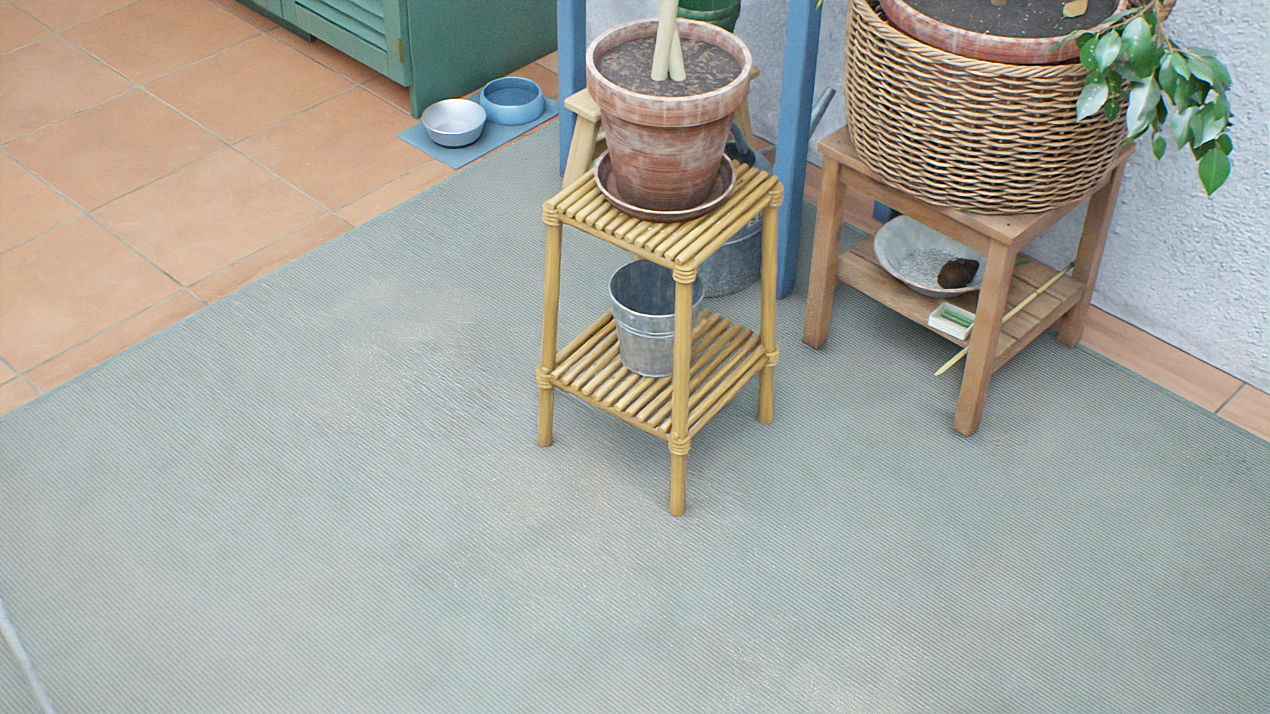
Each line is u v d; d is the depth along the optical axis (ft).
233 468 8.054
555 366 7.894
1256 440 8.315
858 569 7.589
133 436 8.223
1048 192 7.445
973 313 8.345
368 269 9.343
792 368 8.712
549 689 7.020
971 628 7.318
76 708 6.897
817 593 7.470
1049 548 7.709
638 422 7.659
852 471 8.101
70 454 8.114
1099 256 8.501
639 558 7.625
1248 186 8.113
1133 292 8.958
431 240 9.572
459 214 9.782
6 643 7.165
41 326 8.921
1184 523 7.848
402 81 10.402
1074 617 7.376
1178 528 7.822
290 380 8.578
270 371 8.632
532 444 8.221
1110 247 8.925
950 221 7.698
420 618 7.320
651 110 6.637
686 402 7.418
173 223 9.695
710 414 7.709
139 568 7.527
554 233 7.337
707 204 7.070
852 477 8.068
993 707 6.975
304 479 8.001
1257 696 7.034
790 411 8.443
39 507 7.822
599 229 7.117
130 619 7.286
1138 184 8.589
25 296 9.127
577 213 7.159
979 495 7.981
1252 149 7.997
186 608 7.343
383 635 7.240
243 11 11.767
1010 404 8.510
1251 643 7.266
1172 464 8.171
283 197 9.922
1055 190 7.459
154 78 11.012
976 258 8.619
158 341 8.813
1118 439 8.310
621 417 7.707
